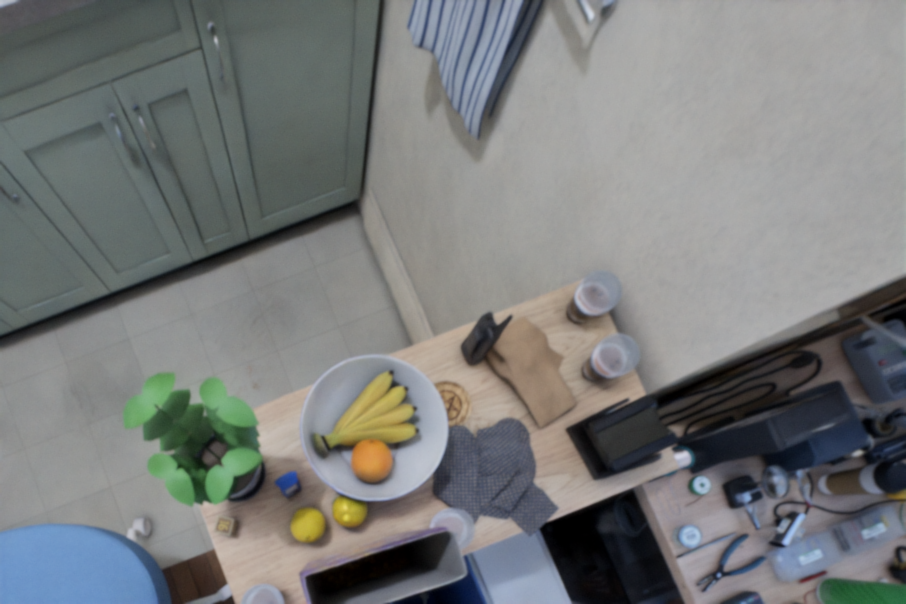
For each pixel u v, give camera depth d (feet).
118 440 5.397
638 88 1.884
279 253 5.570
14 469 5.375
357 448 2.117
